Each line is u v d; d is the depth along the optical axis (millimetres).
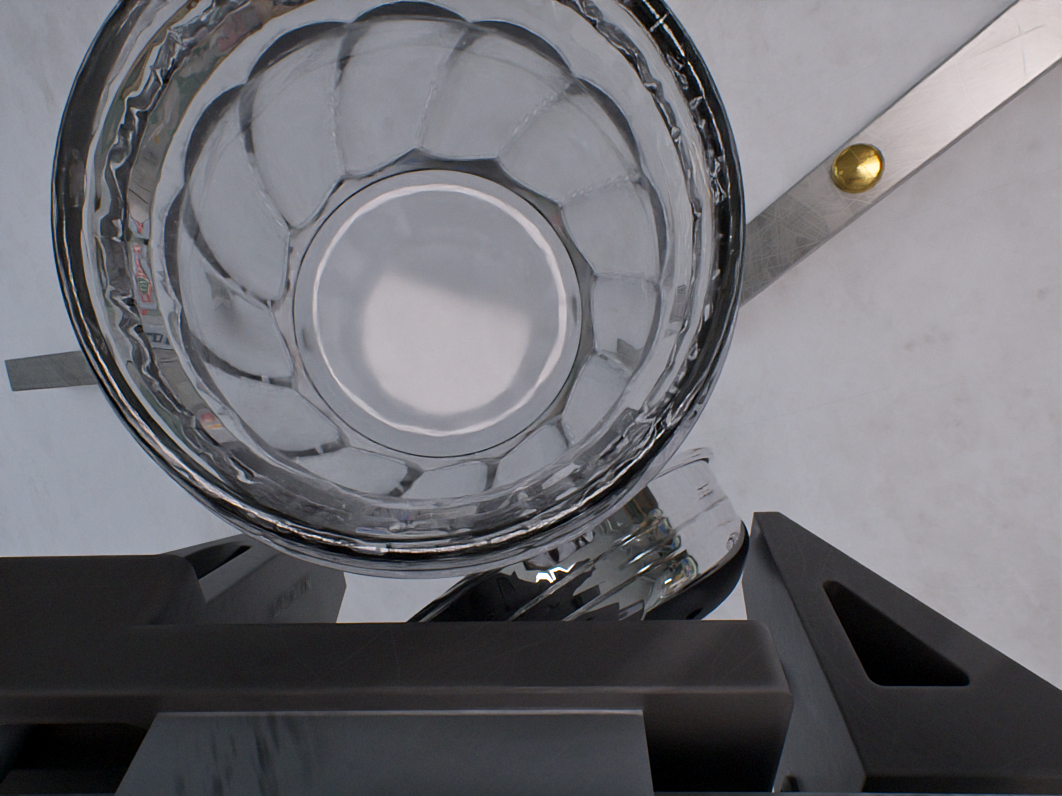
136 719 59
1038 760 76
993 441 344
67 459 744
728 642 59
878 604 95
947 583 366
